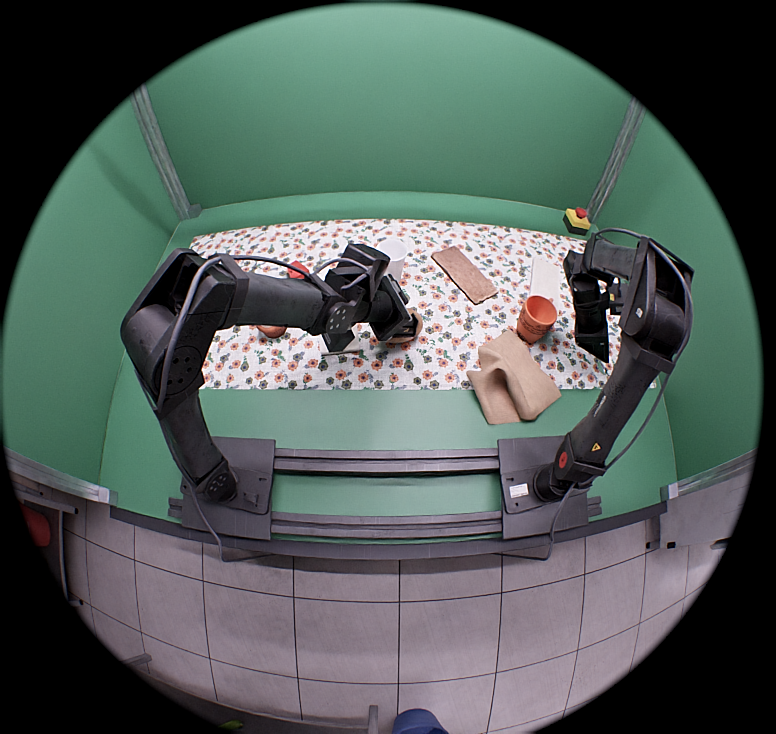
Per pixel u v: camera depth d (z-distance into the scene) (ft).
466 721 2.898
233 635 3.522
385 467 2.001
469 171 2.926
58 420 1.595
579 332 2.066
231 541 1.924
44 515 3.384
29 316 1.244
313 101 2.190
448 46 1.630
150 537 4.037
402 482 2.094
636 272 1.037
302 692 3.178
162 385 0.859
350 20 1.399
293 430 2.225
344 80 2.003
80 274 1.748
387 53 1.743
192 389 1.073
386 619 3.738
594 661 3.127
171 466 2.100
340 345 2.025
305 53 1.692
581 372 2.390
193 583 3.813
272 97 2.087
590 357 2.445
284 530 1.842
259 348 2.466
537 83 1.822
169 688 2.403
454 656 3.464
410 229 2.963
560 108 2.013
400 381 2.359
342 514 2.012
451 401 2.306
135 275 2.525
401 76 1.970
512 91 1.974
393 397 2.318
